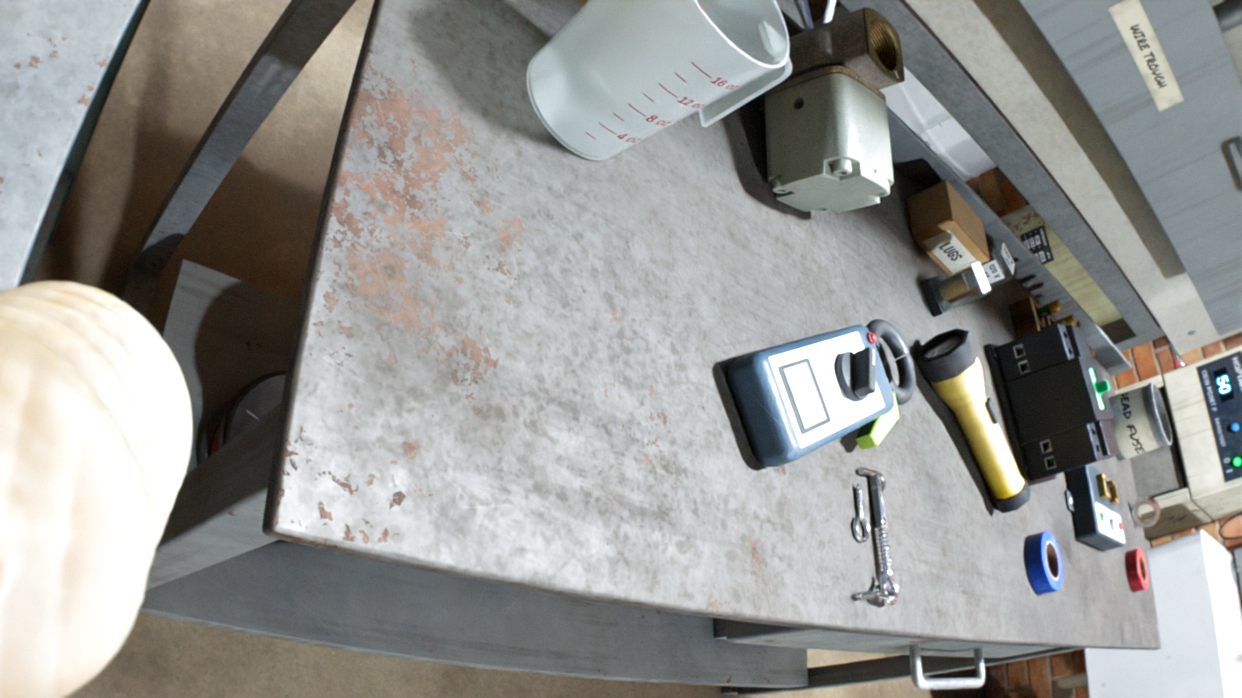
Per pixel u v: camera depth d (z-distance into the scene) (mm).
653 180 501
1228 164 627
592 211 451
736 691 1574
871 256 687
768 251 567
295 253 1283
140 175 1127
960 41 668
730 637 588
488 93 426
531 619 1102
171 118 1191
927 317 732
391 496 311
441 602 1018
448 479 332
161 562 479
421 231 365
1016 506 683
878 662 1371
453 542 323
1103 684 1659
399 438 322
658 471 418
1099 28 510
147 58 1187
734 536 442
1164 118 585
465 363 358
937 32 661
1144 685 1578
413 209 366
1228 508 1851
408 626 974
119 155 1110
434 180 380
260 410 836
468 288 373
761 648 1403
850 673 1404
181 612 789
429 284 358
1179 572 1603
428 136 387
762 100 620
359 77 370
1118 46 523
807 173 558
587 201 451
